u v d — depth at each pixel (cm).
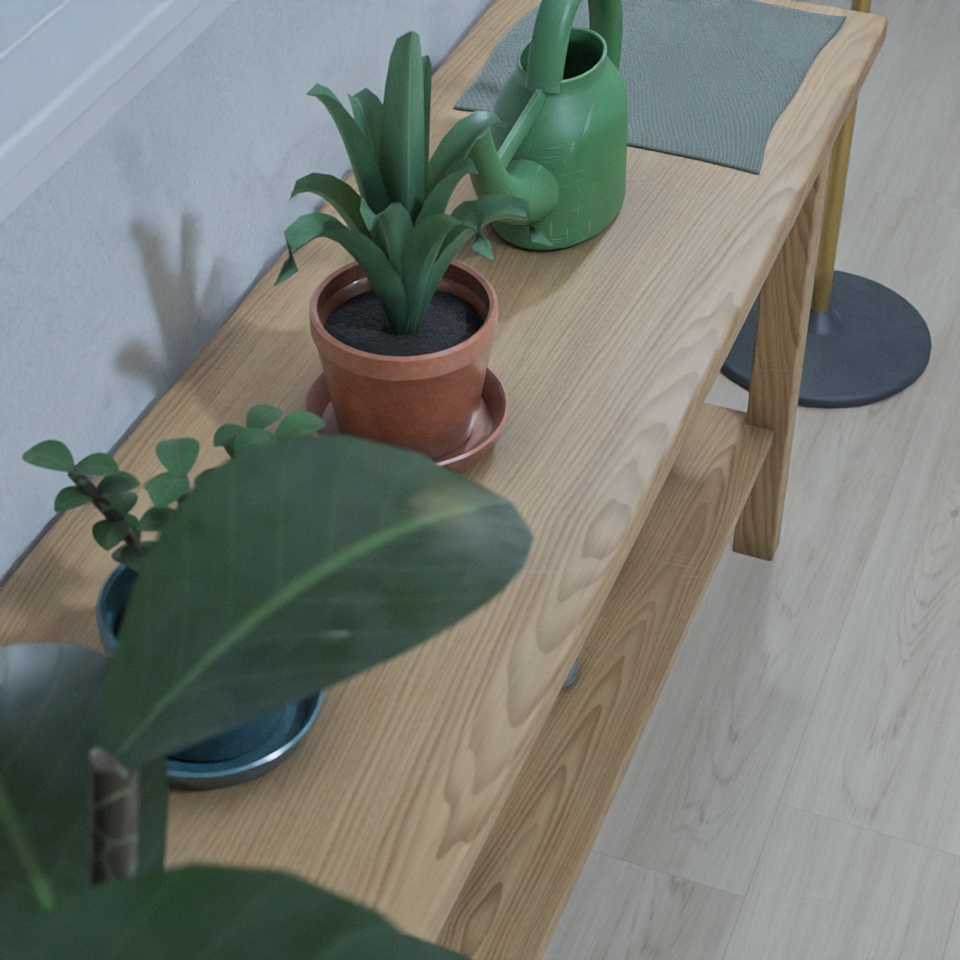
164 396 135.1
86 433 129.9
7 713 73.8
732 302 143.5
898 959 174.4
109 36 111.7
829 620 206.9
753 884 180.7
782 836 184.9
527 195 140.4
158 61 124.5
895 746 193.5
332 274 128.4
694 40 173.7
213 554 63.8
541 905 156.6
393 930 47.2
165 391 139.4
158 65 124.7
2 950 46.6
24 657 76.4
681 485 195.8
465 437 129.8
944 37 304.6
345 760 109.9
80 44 111.0
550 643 116.9
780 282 190.6
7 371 118.7
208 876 47.4
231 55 136.6
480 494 68.4
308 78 149.6
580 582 120.9
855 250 259.8
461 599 61.4
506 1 179.6
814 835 185.0
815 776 190.6
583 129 143.4
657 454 130.3
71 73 108.5
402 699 113.4
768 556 213.5
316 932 46.8
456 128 121.7
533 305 143.2
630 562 187.2
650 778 190.4
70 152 117.1
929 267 256.8
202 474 107.3
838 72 169.5
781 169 157.4
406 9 164.9
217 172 138.9
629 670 176.4
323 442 67.6
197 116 134.0
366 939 46.9
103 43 111.1
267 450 66.7
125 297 130.5
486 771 109.3
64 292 122.8
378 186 118.3
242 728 107.4
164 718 60.9
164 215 132.9
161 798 70.1
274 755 107.4
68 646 76.0
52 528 124.8
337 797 107.9
